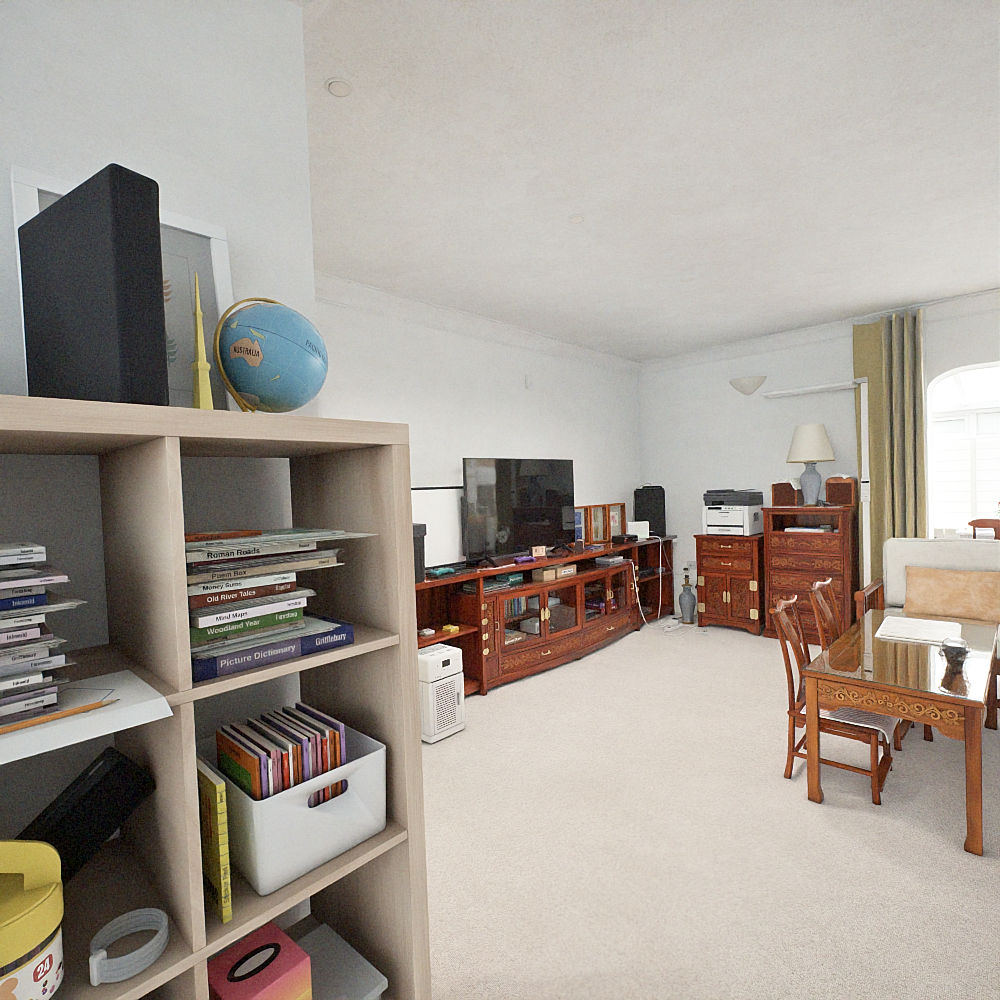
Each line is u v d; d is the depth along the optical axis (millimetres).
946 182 2406
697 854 2011
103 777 775
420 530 3267
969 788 1959
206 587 772
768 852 2008
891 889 1808
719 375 5321
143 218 715
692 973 1526
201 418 747
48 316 795
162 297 735
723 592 4951
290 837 861
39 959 635
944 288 3802
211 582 772
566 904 1794
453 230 2689
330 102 1777
